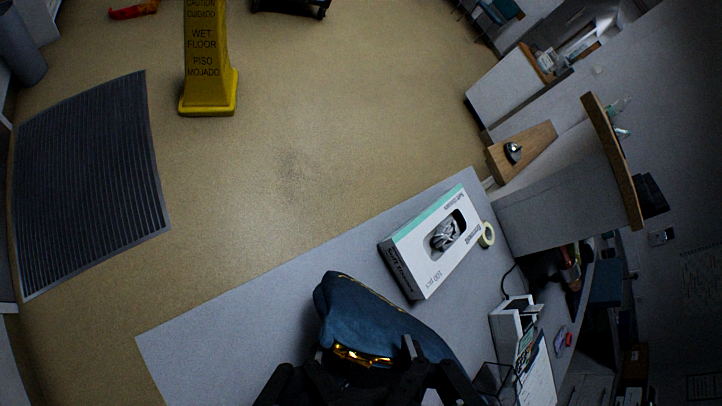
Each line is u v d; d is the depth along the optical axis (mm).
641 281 1128
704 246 678
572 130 1154
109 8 819
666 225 936
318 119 1349
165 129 936
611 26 3523
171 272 809
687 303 802
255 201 1063
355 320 203
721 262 554
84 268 609
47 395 338
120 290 677
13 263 392
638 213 299
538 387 523
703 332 651
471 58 2731
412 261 389
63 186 613
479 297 504
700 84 507
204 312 276
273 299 325
